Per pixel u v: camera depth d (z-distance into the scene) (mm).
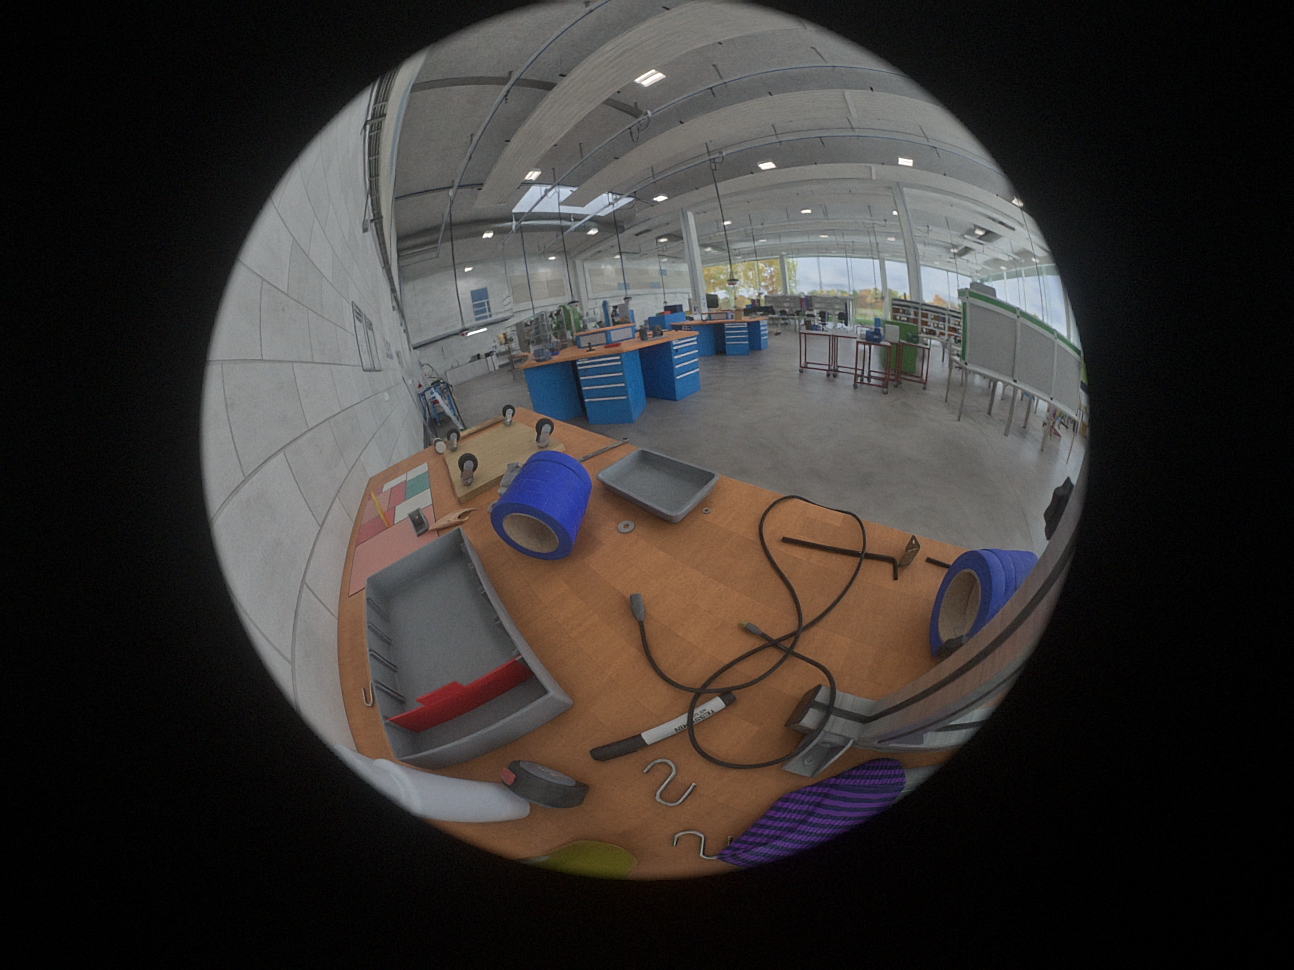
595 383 3104
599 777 89
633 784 83
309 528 210
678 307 9123
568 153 4487
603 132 3774
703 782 78
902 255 10545
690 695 169
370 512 484
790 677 159
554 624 258
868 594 207
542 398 3486
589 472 573
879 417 2378
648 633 242
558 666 206
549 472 359
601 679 193
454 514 455
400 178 2310
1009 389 2145
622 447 659
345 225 443
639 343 3086
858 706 84
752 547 329
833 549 281
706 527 381
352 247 658
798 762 69
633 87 2091
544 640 237
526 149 3103
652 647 225
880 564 234
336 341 573
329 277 419
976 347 1373
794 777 56
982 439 1370
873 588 210
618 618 263
